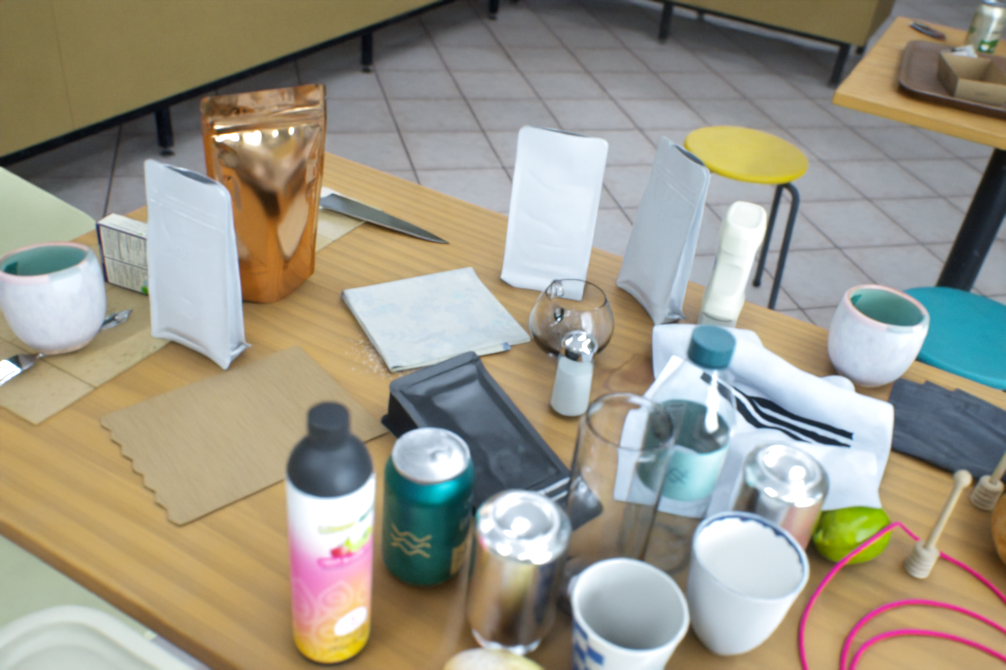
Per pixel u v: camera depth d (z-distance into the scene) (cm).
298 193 95.0
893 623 72.2
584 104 361.8
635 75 395.9
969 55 193.6
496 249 113.8
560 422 88.1
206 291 85.6
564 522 62.3
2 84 225.5
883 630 71.5
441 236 115.1
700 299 109.0
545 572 60.8
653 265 102.0
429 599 69.6
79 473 76.6
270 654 64.4
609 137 337.1
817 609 72.6
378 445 82.9
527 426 83.1
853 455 79.7
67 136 252.6
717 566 69.6
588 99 366.7
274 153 91.2
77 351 89.2
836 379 95.8
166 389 86.3
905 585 75.5
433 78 368.6
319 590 59.1
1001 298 267.9
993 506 84.1
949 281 213.7
